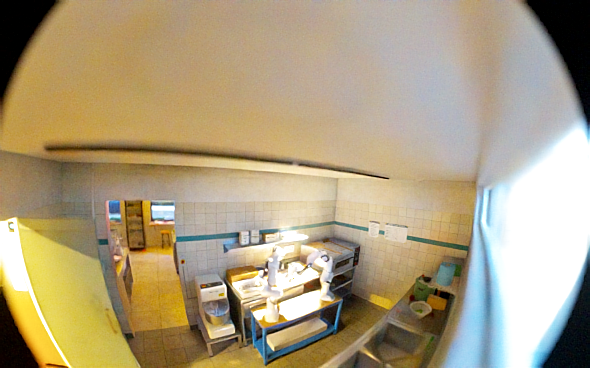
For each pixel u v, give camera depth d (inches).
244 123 23.95
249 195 110.17
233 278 91.70
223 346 81.04
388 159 45.19
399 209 113.68
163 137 29.34
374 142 29.88
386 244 120.21
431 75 9.09
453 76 8.27
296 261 133.83
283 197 124.97
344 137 28.80
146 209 210.87
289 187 127.39
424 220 99.54
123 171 66.99
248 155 46.95
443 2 3.50
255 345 80.66
